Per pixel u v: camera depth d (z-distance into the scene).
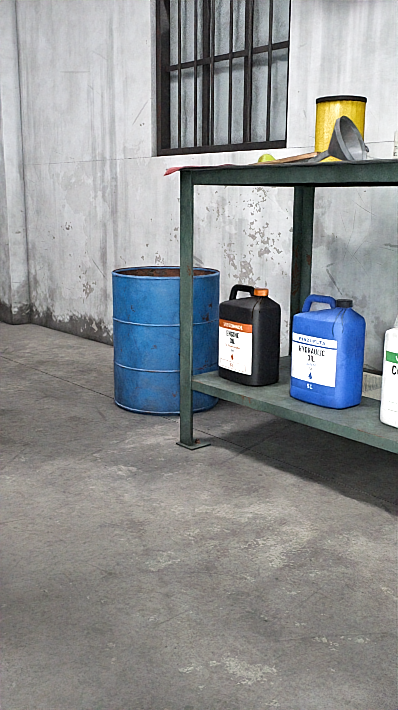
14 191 4.135
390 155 2.300
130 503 1.795
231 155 2.846
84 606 1.342
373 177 1.564
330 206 2.510
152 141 3.225
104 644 1.228
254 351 2.049
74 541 1.595
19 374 3.094
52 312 4.128
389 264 2.359
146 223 3.331
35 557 1.523
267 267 2.782
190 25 3.044
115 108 3.390
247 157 2.781
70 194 3.801
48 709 1.072
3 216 4.170
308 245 2.425
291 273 2.442
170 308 2.429
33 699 1.093
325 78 2.450
